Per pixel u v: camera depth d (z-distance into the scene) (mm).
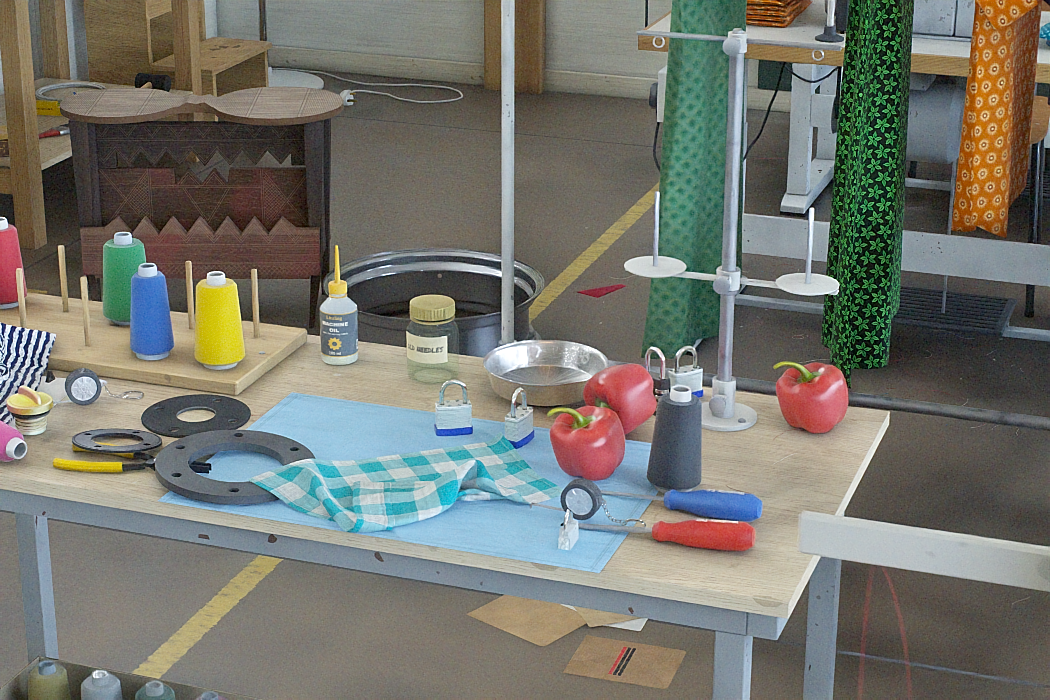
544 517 2260
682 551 2188
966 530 4089
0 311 2802
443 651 3638
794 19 4839
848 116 3862
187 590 3845
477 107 7098
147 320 2617
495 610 3775
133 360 2638
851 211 3776
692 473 2302
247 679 3547
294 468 2335
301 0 7514
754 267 5555
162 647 3648
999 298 5105
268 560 3959
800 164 5957
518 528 2235
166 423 2487
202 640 3671
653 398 2446
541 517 2260
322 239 5079
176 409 2527
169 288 5383
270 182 5112
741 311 5240
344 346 2663
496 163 6466
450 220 5926
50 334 2661
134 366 2619
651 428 2490
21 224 5655
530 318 5187
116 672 2943
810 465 2392
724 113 3939
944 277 4982
